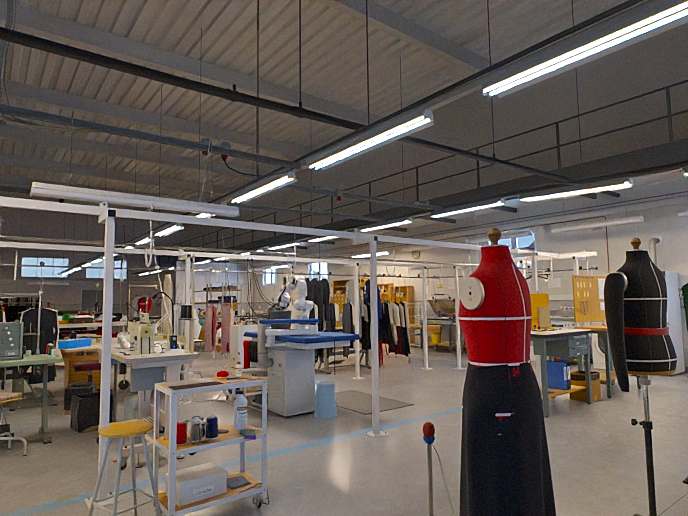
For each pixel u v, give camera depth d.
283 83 11.462
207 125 13.913
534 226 10.157
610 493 3.071
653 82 8.476
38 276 25.015
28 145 15.498
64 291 25.608
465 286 1.653
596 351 8.456
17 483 3.363
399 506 2.921
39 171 18.545
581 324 7.285
